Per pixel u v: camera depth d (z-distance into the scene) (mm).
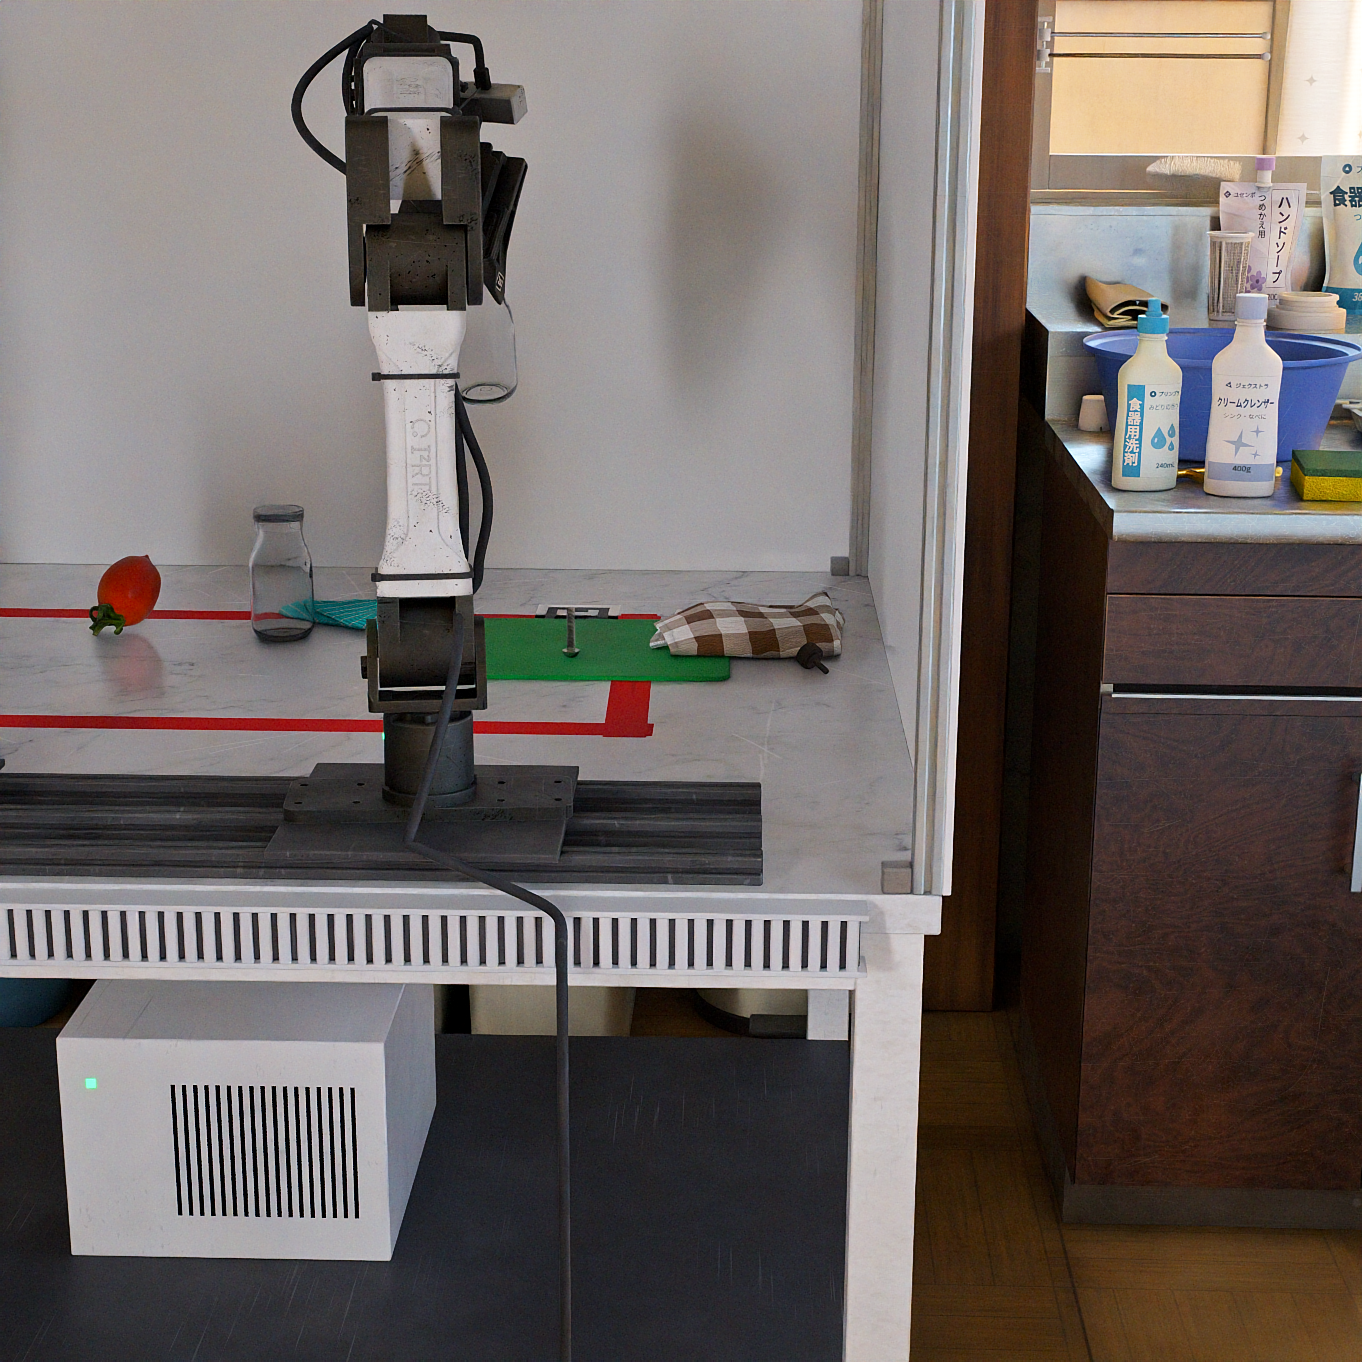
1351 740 2396
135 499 2465
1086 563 2505
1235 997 2476
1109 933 2462
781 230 2372
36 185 2380
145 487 2462
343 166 1606
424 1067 2292
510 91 1893
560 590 2378
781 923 1505
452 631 1582
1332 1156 2521
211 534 2473
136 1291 2028
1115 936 2463
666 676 2039
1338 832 2423
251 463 2452
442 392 1561
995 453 2992
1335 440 2742
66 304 2412
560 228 2378
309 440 2443
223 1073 2034
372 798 1605
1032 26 2849
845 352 2404
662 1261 2082
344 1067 2030
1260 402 2361
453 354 1560
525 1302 2013
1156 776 2414
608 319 2401
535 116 2348
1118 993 2480
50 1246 2103
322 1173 2057
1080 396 2873
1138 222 3092
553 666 2070
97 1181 2066
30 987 3118
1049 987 2770
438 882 1548
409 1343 1949
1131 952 2467
